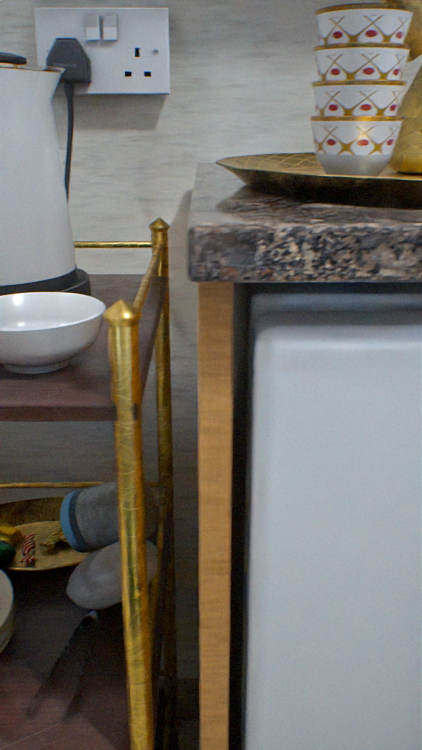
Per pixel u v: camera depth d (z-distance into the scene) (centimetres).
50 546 80.3
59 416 44.0
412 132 56.9
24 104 58.4
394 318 39.8
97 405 43.8
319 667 45.6
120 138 83.7
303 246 34.4
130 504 46.2
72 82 77.2
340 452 40.1
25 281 60.9
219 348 39.4
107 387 46.3
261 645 45.1
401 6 43.4
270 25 79.6
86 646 66.8
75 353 48.0
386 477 40.7
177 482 100.2
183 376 94.5
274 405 39.1
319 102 46.9
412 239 34.4
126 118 82.9
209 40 80.1
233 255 34.5
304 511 41.5
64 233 64.1
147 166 84.9
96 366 50.2
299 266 34.8
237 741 62.3
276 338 37.9
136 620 49.5
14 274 60.2
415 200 40.8
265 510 41.5
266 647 45.0
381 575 43.1
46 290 62.5
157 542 76.6
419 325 38.6
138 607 49.2
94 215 86.9
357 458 40.2
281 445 39.9
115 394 43.6
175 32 79.7
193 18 79.2
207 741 49.8
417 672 45.8
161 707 98.6
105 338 56.6
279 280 35.1
